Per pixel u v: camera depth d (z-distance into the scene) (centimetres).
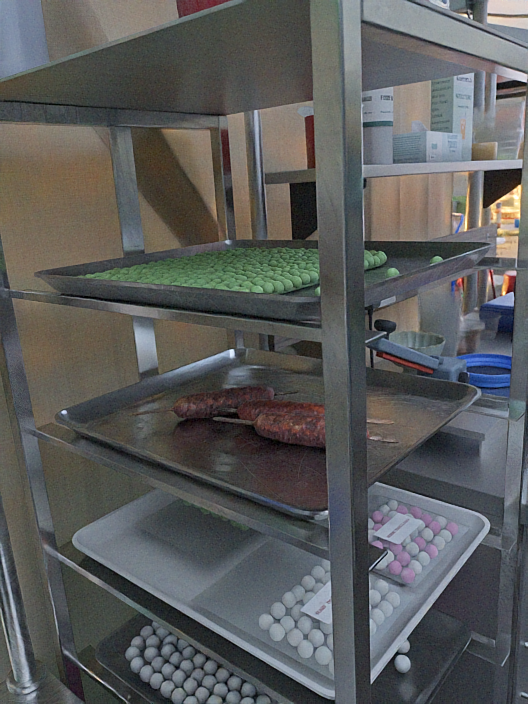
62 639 91.0
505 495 85.1
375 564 50.5
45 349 93.0
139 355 95.8
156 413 87.3
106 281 64.7
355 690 50.7
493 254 202.7
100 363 102.4
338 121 38.2
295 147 134.9
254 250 96.7
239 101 87.8
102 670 92.5
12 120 74.9
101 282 65.4
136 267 83.4
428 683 85.9
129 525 94.5
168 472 69.2
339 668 51.2
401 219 186.4
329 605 69.6
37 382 92.3
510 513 85.3
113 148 87.0
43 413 93.7
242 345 114.5
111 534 92.2
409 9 42.5
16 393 80.0
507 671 92.2
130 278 73.9
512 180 186.1
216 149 103.9
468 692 108.6
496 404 82.5
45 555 86.8
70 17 86.5
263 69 64.7
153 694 87.1
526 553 95.0
